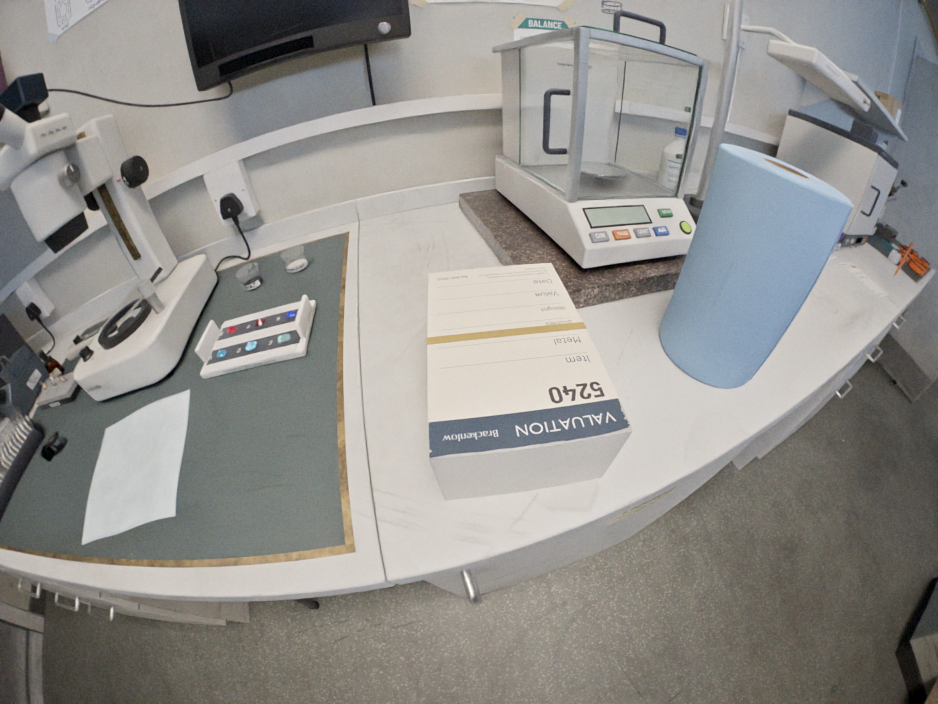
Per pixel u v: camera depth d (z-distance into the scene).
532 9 0.388
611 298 0.373
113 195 0.272
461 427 0.188
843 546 0.663
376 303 0.398
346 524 0.213
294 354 0.332
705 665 0.562
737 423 0.249
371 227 0.571
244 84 0.358
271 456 0.253
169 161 0.386
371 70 0.418
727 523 0.873
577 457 0.194
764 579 0.699
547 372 0.213
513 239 0.438
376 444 0.262
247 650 0.639
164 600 0.446
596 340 0.334
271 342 0.344
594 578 0.829
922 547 0.458
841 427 1.025
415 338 0.349
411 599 0.816
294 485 0.234
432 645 0.716
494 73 0.472
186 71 0.294
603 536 0.471
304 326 0.348
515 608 0.789
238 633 0.674
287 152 0.473
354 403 0.292
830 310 0.360
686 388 0.282
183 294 0.366
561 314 0.254
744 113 0.595
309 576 0.184
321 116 0.449
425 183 0.600
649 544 0.879
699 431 0.249
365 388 0.304
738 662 0.533
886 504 0.689
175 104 0.268
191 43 0.230
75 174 0.169
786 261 0.172
